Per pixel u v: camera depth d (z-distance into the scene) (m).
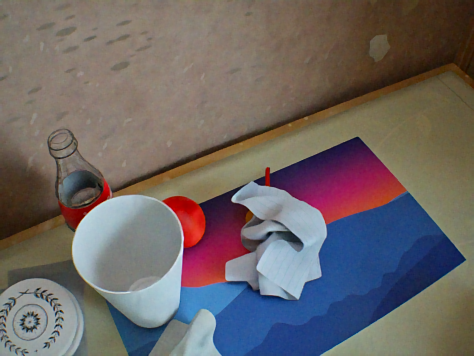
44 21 0.346
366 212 0.506
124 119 0.474
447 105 0.627
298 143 0.572
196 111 0.521
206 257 0.469
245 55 0.495
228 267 0.446
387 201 0.516
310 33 0.519
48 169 0.467
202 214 0.464
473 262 0.465
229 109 0.547
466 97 0.640
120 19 0.385
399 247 0.477
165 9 0.401
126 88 0.446
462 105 0.628
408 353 0.404
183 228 0.441
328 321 0.426
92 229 0.366
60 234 0.483
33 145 0.433
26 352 0.379
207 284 0.450
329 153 0.561
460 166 0.553
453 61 0.733
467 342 0.407
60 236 0.482
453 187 0.531
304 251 0.446
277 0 0.458
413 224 0.496
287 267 0.438
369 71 0.632
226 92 0.523
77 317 0.409
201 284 0.450
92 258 0.371
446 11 0.616
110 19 0.380
